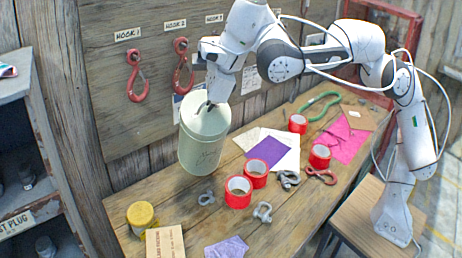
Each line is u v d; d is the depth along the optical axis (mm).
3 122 515
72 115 695
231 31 599
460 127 2435
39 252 510
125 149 844
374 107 1550
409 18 1382
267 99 1441
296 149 1176
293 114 1334
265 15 589
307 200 917
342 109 1527
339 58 581
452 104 2486
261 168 1022
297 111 1439
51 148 504
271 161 1090
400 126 726
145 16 736
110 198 857
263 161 1012
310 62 567
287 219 843
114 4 652
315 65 561
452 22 2276
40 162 533
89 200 829
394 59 586
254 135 1250
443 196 2033
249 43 622
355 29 602
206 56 629
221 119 785
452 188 2114
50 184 482
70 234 623
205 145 768
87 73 662
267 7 582
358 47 605
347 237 854
